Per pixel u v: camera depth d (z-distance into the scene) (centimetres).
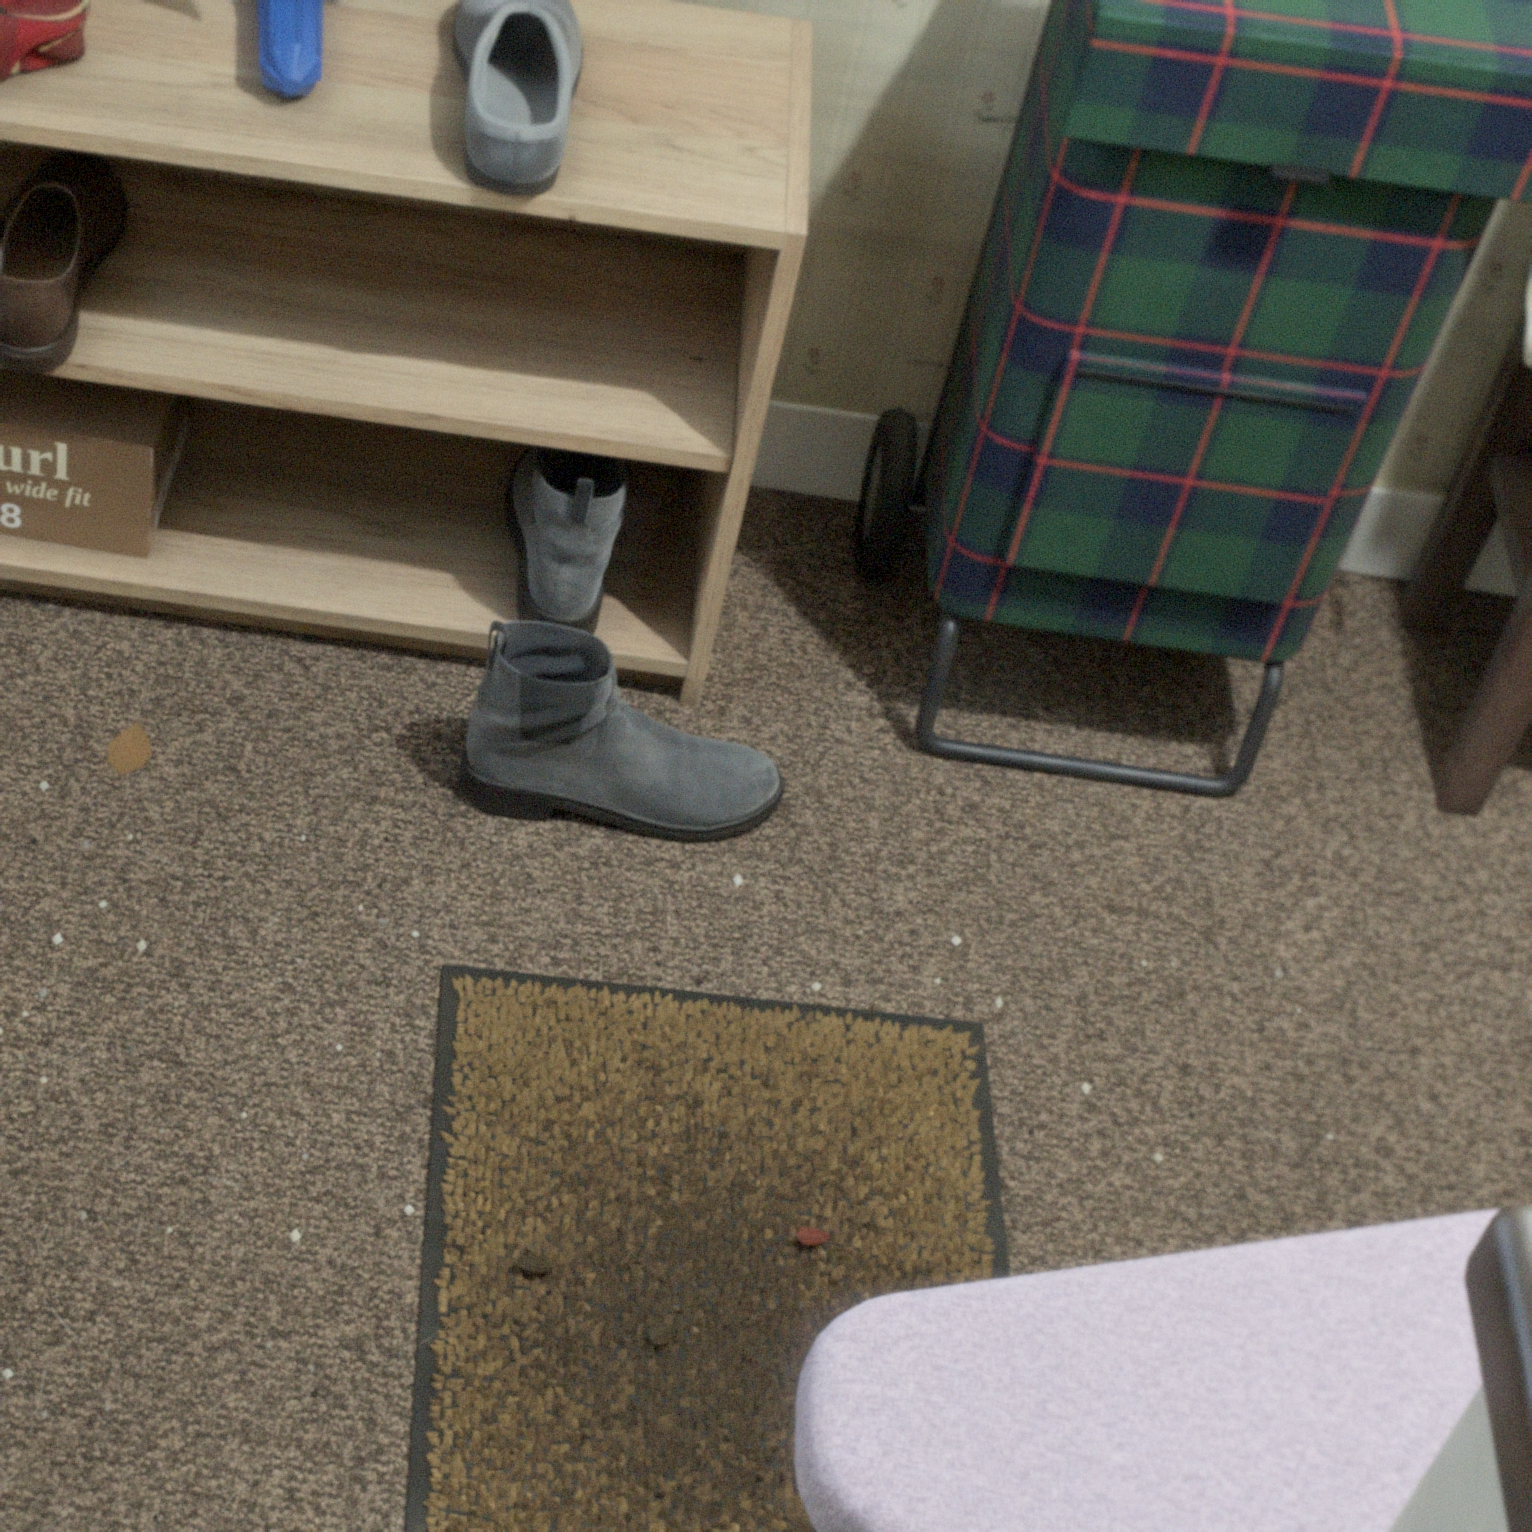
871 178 241.3
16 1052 211.1
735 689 244.5
